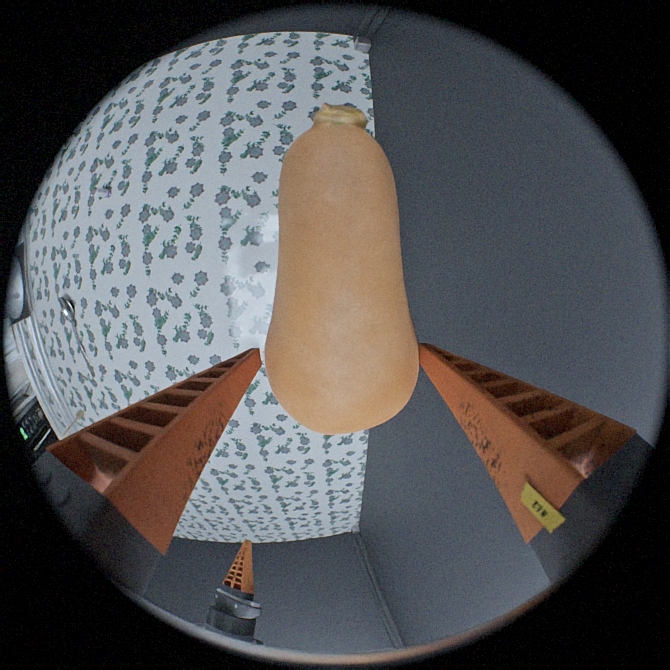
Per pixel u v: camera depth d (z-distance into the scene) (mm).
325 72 234
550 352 111
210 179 280
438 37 81
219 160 271
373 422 85
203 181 278
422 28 85
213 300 352
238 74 201
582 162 53
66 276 239
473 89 99
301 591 480
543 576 59
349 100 269
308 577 541
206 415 52
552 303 106
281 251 63
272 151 286
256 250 341
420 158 211
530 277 121
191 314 350
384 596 431
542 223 101
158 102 178
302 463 524
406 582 301
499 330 157
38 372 255
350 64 231
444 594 175
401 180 264
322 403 75
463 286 194
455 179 170
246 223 322
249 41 160
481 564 136
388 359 72
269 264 354
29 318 193
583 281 81
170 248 302
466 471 194
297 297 63
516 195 114
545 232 100
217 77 193
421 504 281
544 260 107
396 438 371
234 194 300
